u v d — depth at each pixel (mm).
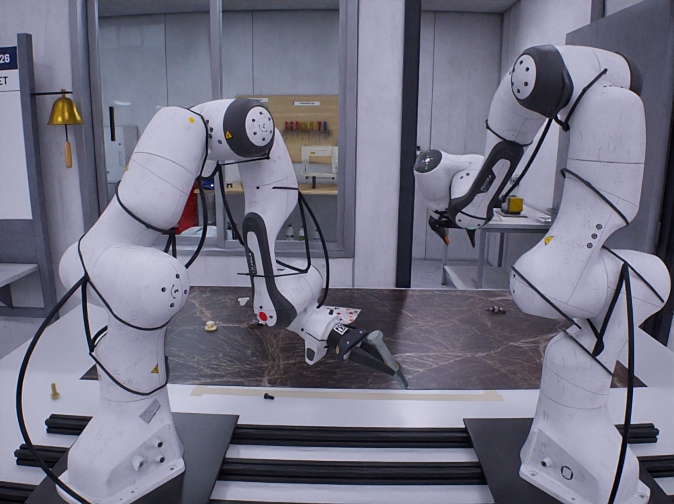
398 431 965
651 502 736
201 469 829
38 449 869
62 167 1920
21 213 1847
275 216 995
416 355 1359
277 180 980
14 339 2113
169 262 719
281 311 1027
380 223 1933
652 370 1258
